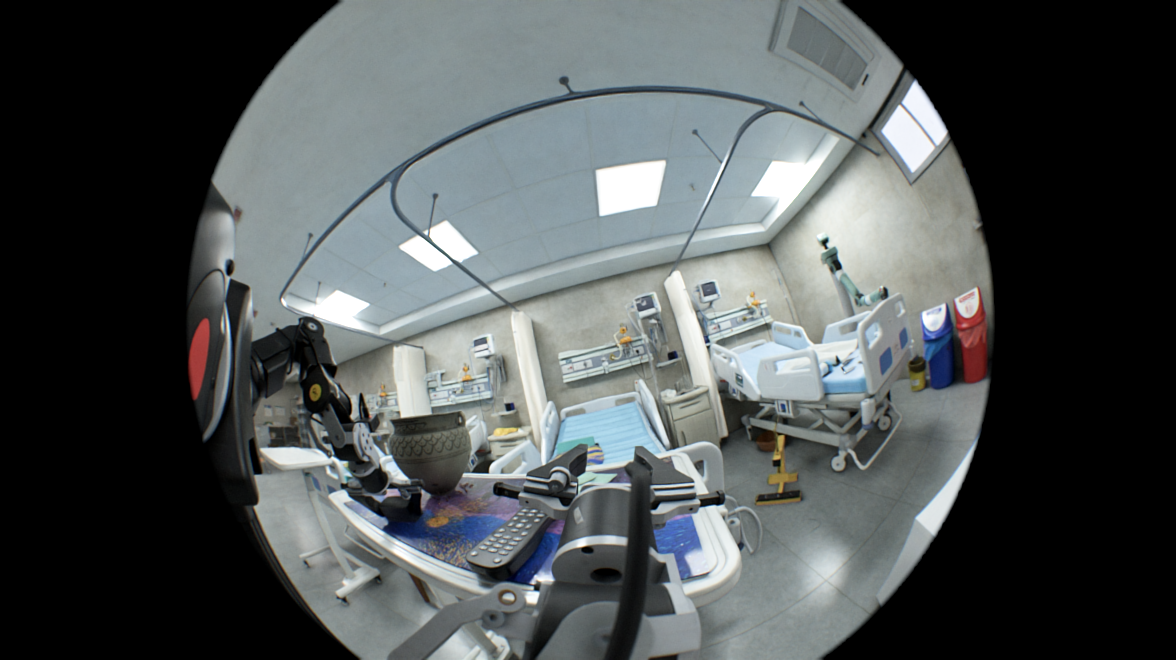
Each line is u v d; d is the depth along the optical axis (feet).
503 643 0.807
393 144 2.221
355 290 5.819
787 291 9.139
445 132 2.546
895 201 1.944
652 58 1.997
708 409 6.960
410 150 2.520
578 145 4.141
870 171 2.472
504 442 7.264
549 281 9.172
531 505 0.444
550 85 2.355
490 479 1.674
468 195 4.598
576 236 7.539
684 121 3.716
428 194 4.057
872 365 1.746
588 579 0.236
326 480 1.985
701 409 6.970
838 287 4.608
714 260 9.825
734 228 8.506
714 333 8.895
